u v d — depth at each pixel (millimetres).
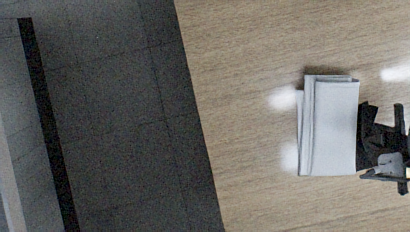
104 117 1773
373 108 907
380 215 1002
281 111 1002
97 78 1773
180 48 1773
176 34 1773
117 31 1773
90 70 1773
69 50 1773
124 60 1773
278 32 1002
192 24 1002
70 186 1773
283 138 1002
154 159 1773
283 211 1002
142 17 1772
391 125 1002
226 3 1002
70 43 1773
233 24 1002
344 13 1002
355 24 1002
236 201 1002
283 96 1002
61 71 1773
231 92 1002
